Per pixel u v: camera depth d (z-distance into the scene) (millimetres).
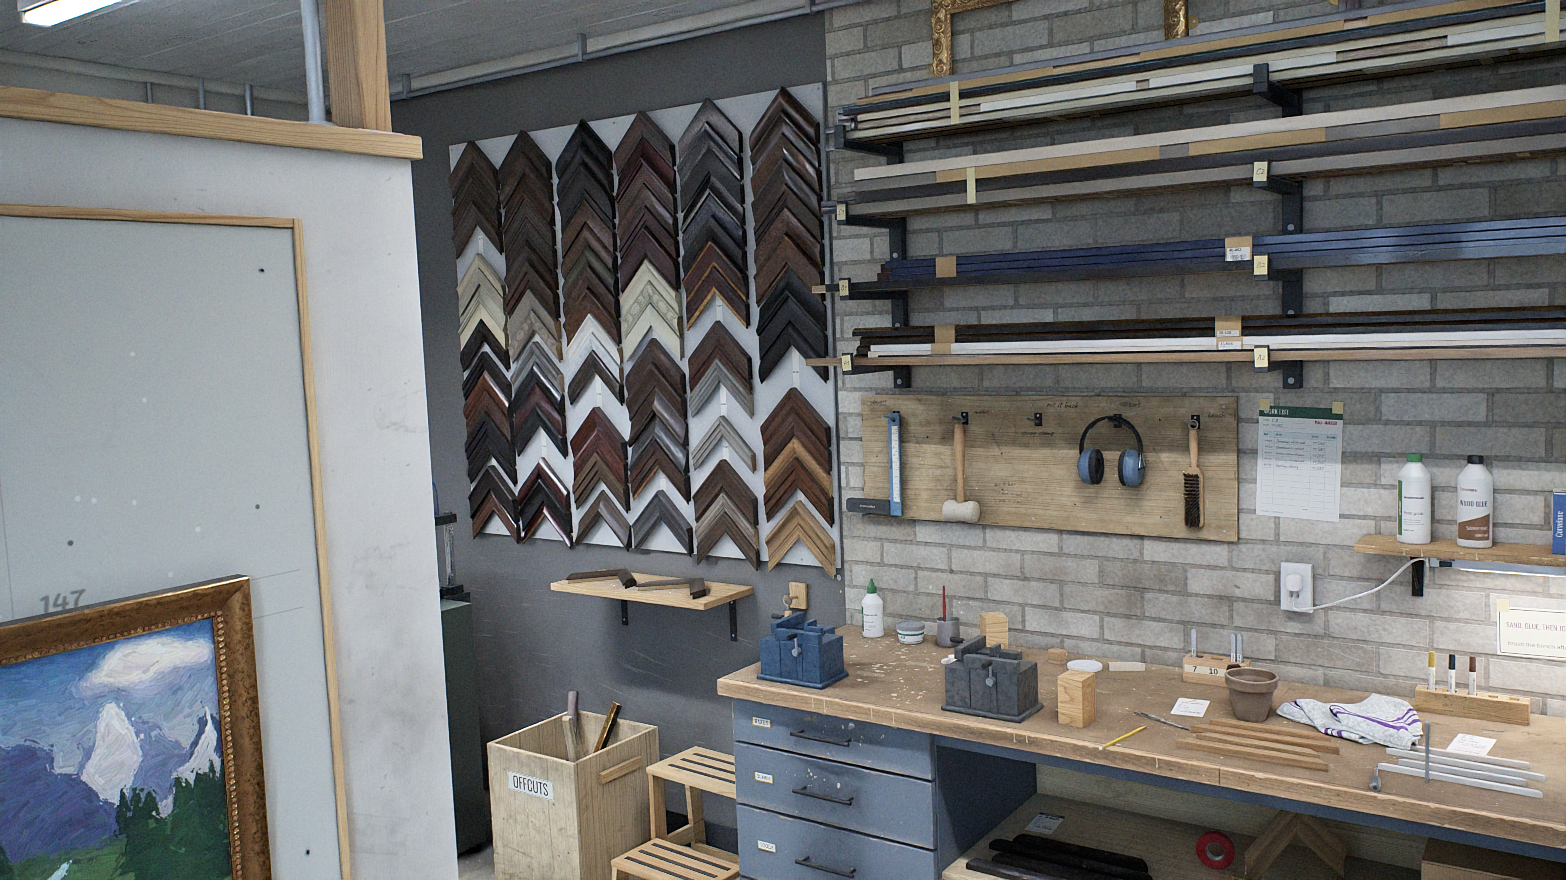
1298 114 2815
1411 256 2483
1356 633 2881
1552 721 2627
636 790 3830
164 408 1316
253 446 1402
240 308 1385
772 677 3134
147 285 1298
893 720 2871
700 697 4074
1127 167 2796
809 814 3076
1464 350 2445
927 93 3065
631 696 4256
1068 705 2712
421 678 1640
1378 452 2816
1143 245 2896
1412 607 2807
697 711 4088
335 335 1521
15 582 1198
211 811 1353
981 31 3272
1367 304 2799
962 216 3357
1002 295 3312
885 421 3540
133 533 1291
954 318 3401
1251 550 3001
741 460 3863
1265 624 2999
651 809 3703
